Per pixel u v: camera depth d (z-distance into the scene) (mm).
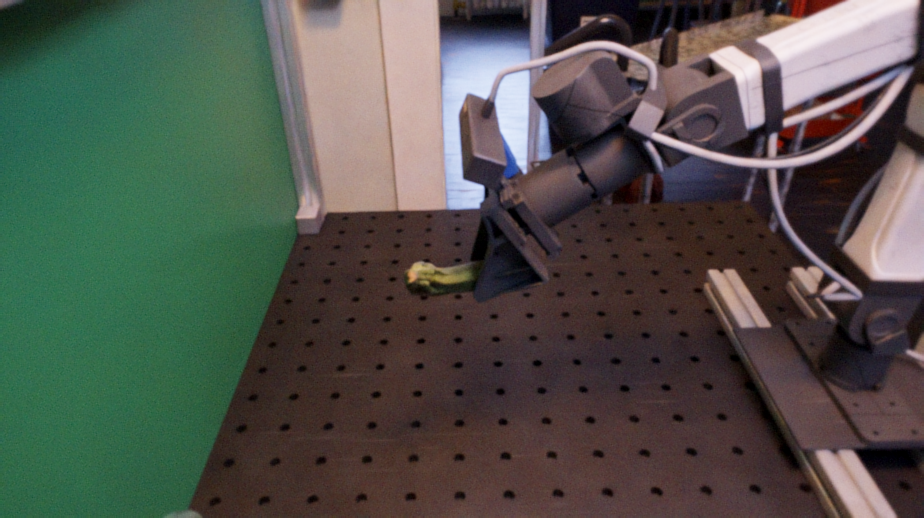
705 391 793
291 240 1100
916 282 623
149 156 609
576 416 765
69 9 490
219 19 796
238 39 863
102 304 524
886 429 665
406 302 964
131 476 561
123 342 554
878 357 682
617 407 775
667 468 699
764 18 1903
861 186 2916
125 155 566
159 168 628
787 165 504
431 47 1248
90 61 516
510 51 4932
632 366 834
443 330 906
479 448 728
